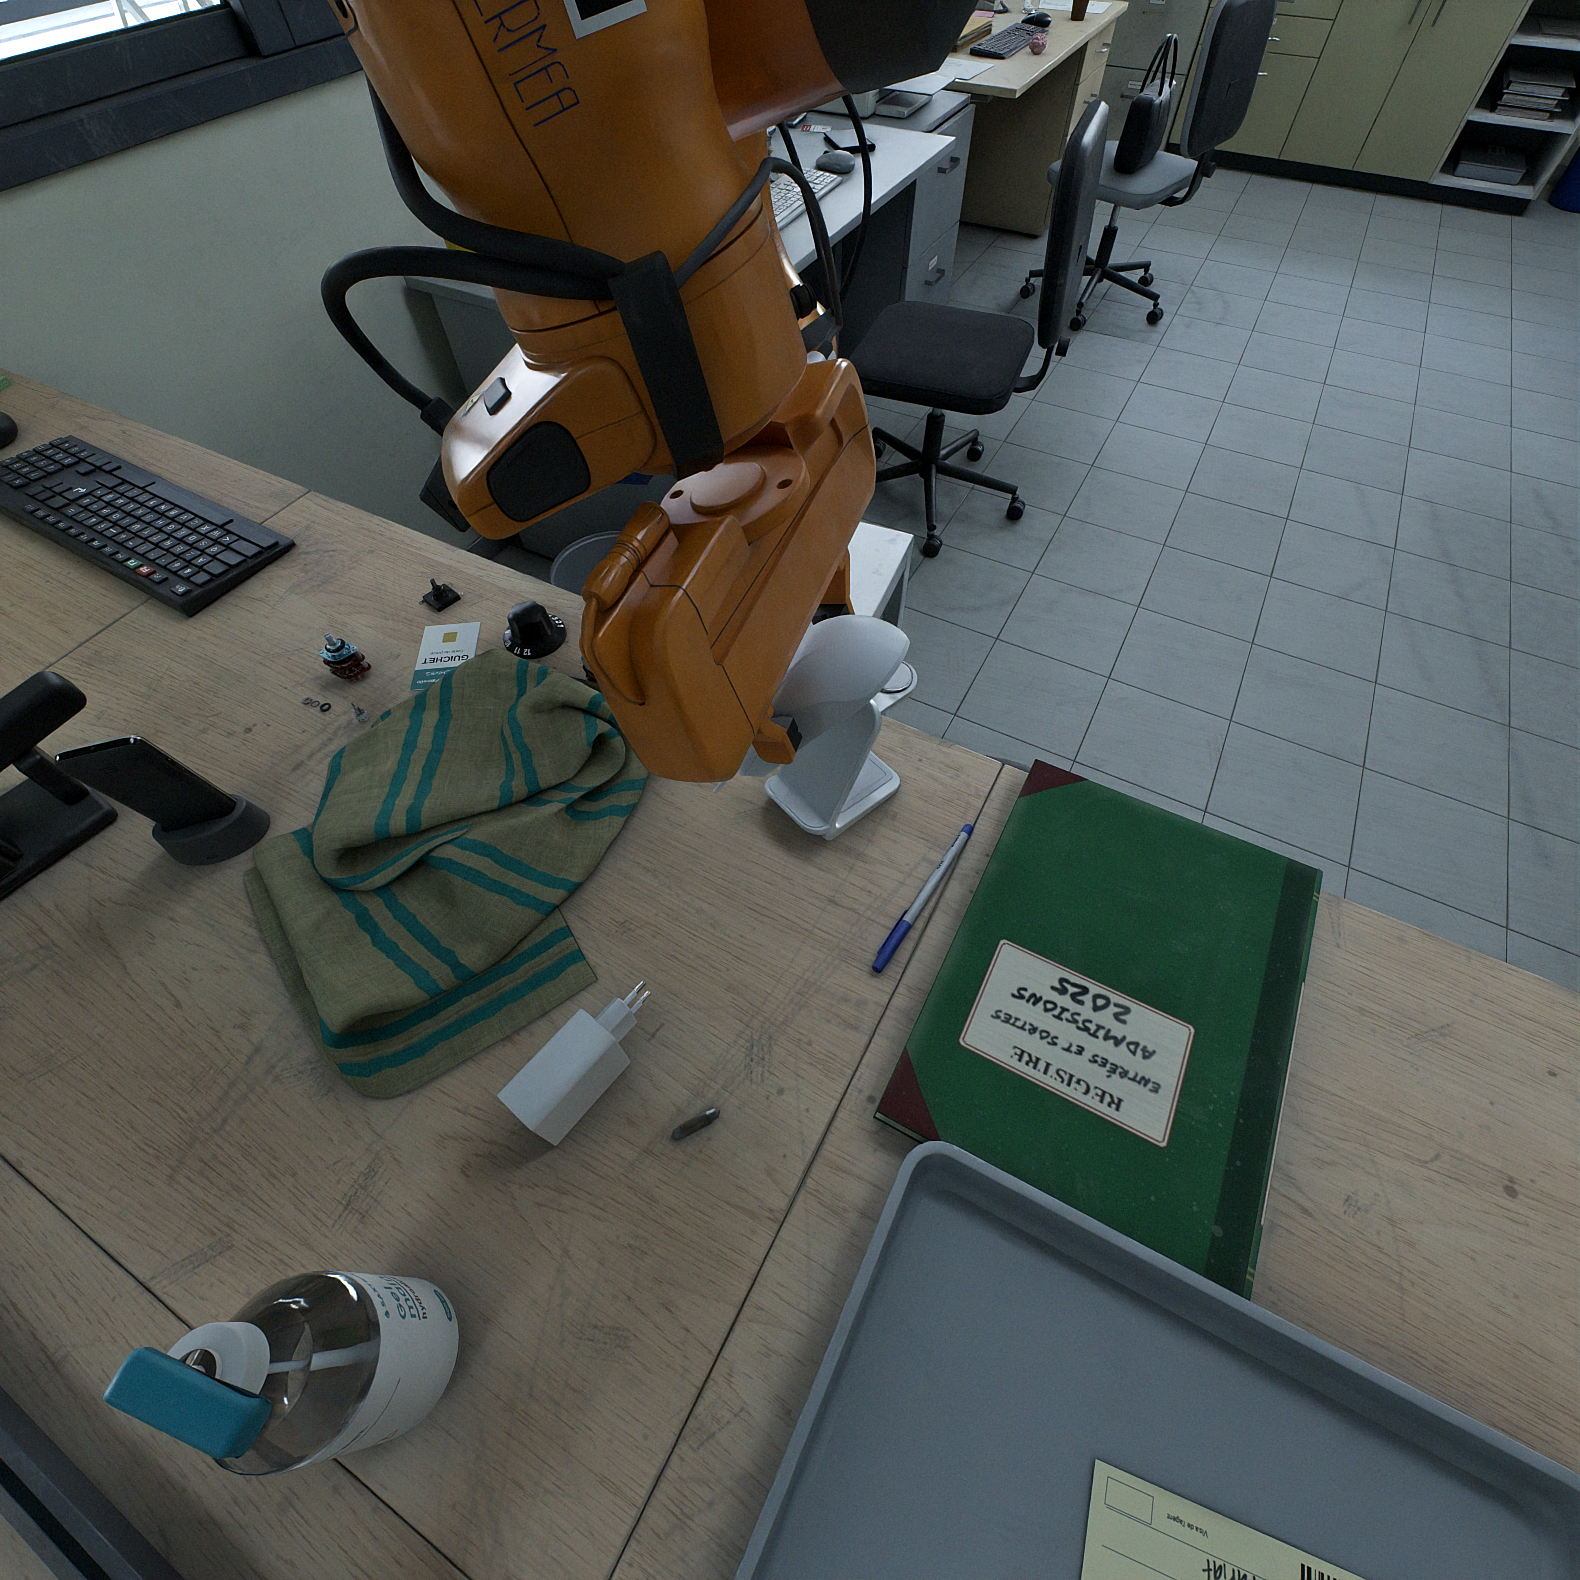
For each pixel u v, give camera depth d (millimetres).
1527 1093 489
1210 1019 497
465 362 1777
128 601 775
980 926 536
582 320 212
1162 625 2045
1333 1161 468
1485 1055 503
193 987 540
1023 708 1883
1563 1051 504
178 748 664
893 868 589
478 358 1747
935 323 2048
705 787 634
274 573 797
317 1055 512
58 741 670
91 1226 455
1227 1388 403
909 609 2091
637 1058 508
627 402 225
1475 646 1989
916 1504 379
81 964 550
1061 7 3038
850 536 359
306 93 1387
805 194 278
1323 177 3871
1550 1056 502
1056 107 3120
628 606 245
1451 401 2677
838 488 342
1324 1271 435
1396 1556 365
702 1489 385
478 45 167
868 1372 409
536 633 714
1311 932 532
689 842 604
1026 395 2722
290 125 1385
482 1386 410
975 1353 413
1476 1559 364
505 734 625
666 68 182
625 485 1823
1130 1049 487
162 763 522
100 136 1161
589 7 166
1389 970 537
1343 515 2310
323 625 751
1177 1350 413
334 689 702
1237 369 2814
